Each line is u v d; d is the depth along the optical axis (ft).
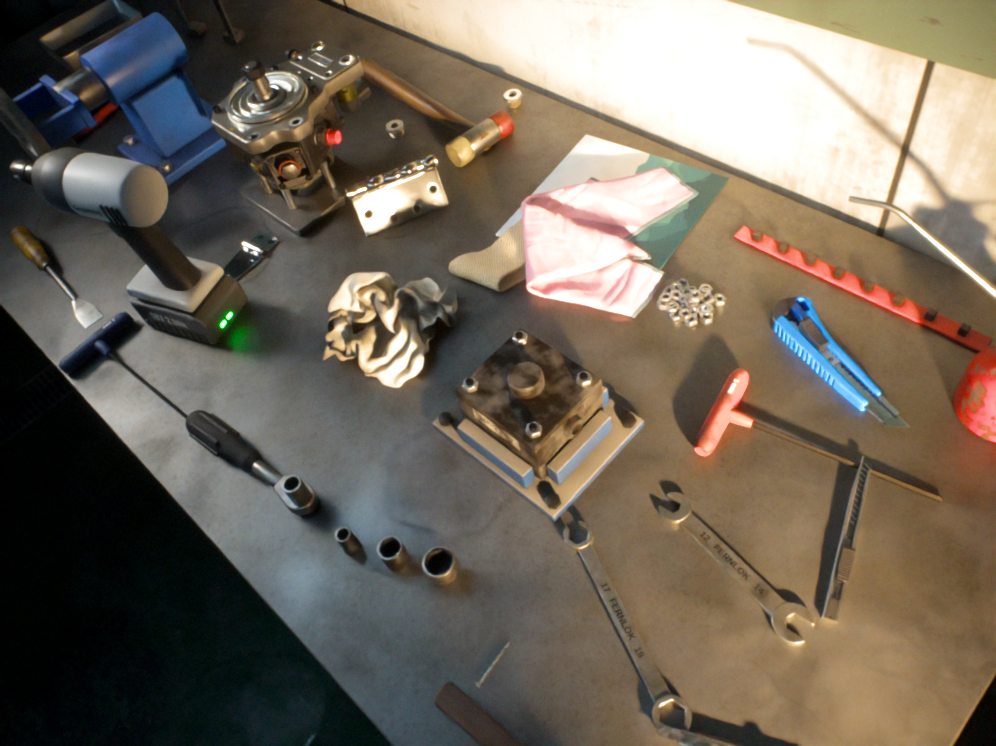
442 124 3.664
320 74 3.286
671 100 3.271
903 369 2.550
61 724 5.223
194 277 3.013
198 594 5.611
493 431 2.503
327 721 4.946
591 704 2.116
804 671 2.075
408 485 2.607
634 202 3.153
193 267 3.017
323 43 3.420
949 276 2.733
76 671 5.424
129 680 5.322
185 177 3.822
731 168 3.284
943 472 2.327
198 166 3.857
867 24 2.412
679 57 3.092
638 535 2.372
